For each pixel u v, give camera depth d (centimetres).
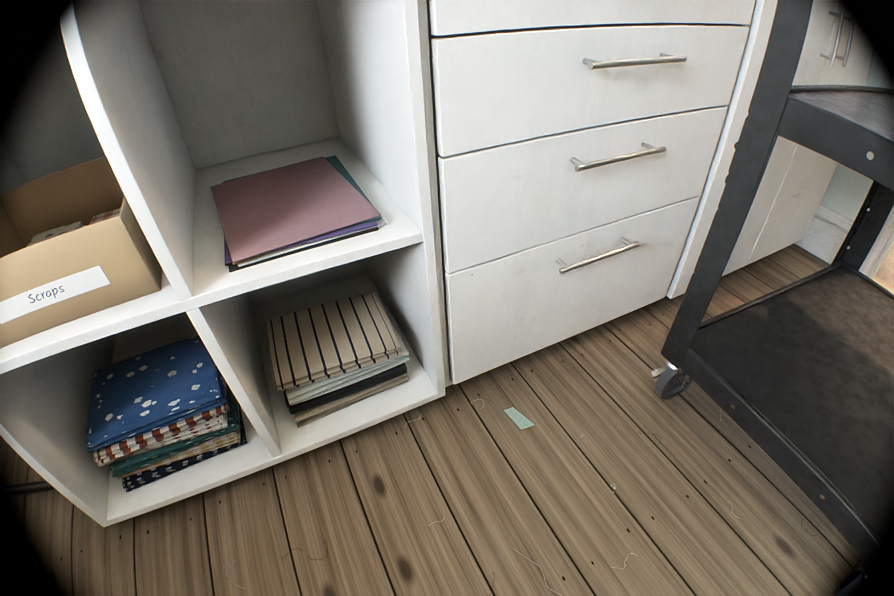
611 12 56.9
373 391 89.6
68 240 46.3
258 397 77.7
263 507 79.4
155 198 49.9
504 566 70.8
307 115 93.9
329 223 64.0
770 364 77.7
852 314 87.3
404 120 56.7
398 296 96.8
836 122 44.8
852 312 87.8
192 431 73.5
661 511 76.6
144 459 71.6
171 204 57.6
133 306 53.6
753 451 84.5
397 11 47.2
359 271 125.2
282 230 62.9
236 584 68.4
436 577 69.7
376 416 87.1
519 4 50.9
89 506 65.8
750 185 58.5
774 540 70.3
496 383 101.3
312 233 61.9
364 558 72.2
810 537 69.7
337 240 63.7
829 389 72.3
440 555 72.5
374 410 88.3
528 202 71.2
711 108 78.6
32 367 62.9
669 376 89.4
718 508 76.1
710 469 82.4
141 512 72.2
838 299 91.3
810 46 80.2
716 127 81.8
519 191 69.0
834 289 94.1
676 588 66.1
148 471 75.0
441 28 48.8
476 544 73.8
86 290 50.6
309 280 119.4
